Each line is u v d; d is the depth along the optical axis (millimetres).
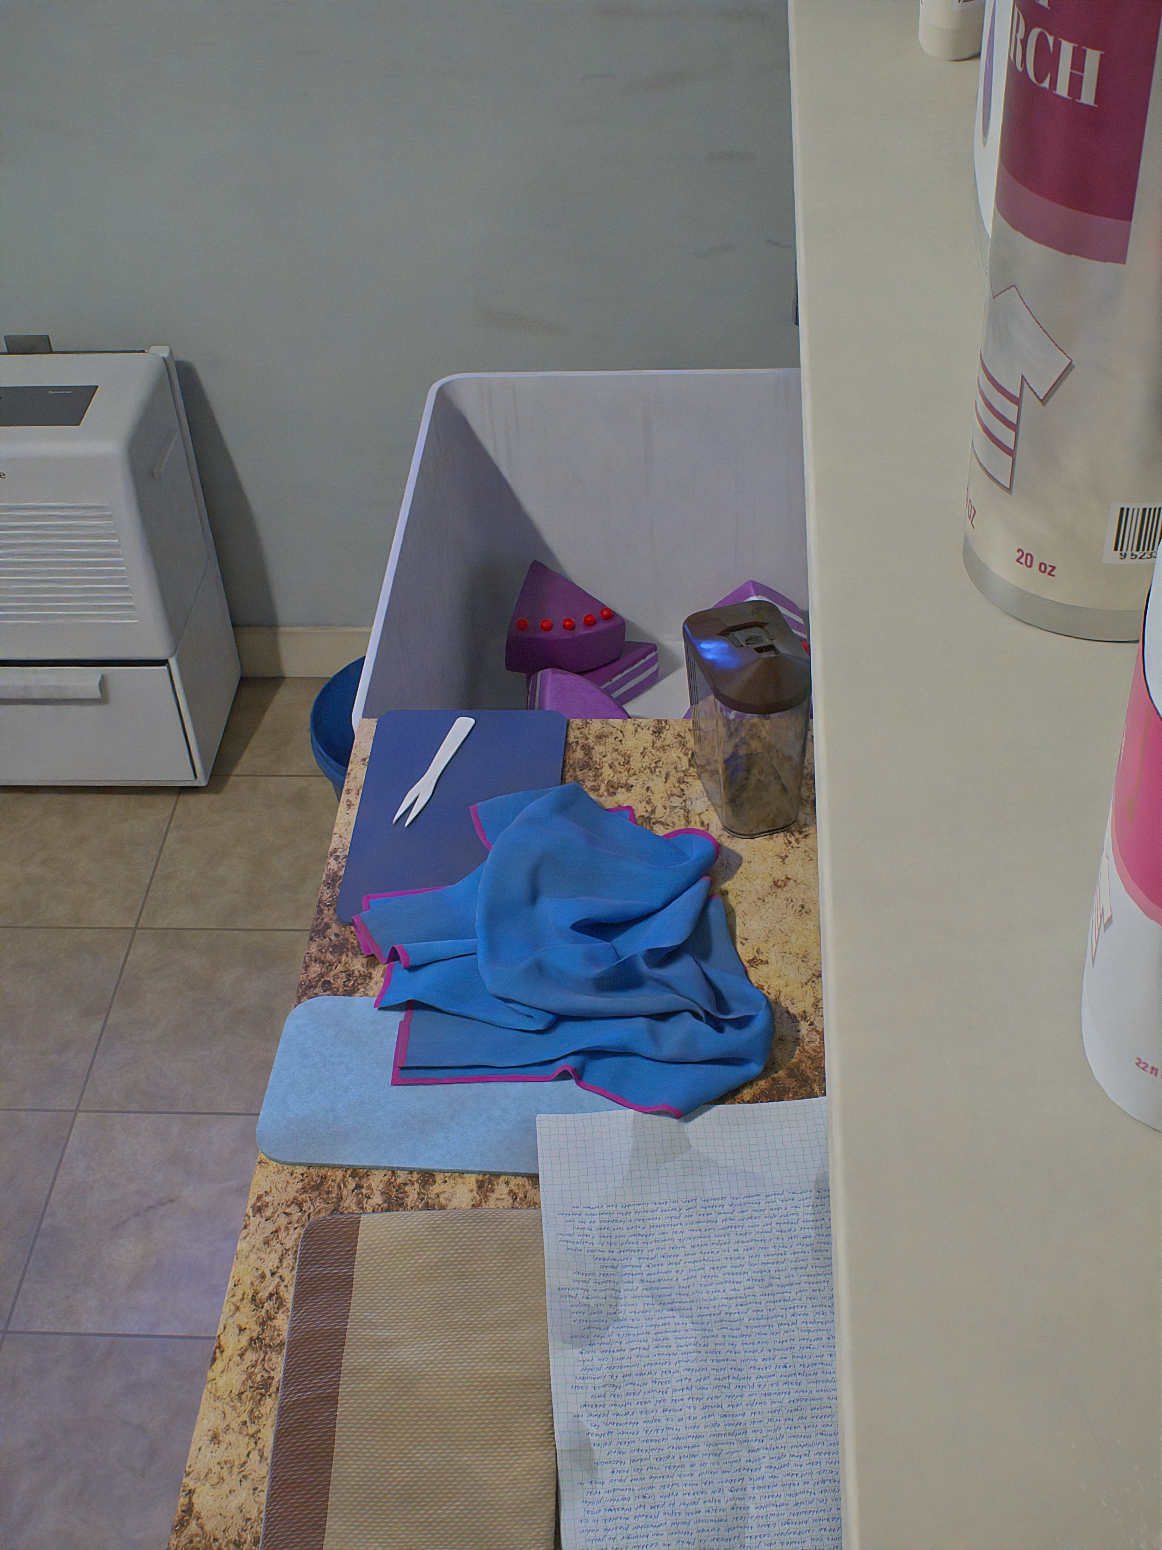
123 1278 2177
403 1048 1187
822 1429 991
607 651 1968
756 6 2258
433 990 1206
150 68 2355
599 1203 1101
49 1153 2314
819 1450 983
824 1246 1074
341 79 2349
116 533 2438
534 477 1982
